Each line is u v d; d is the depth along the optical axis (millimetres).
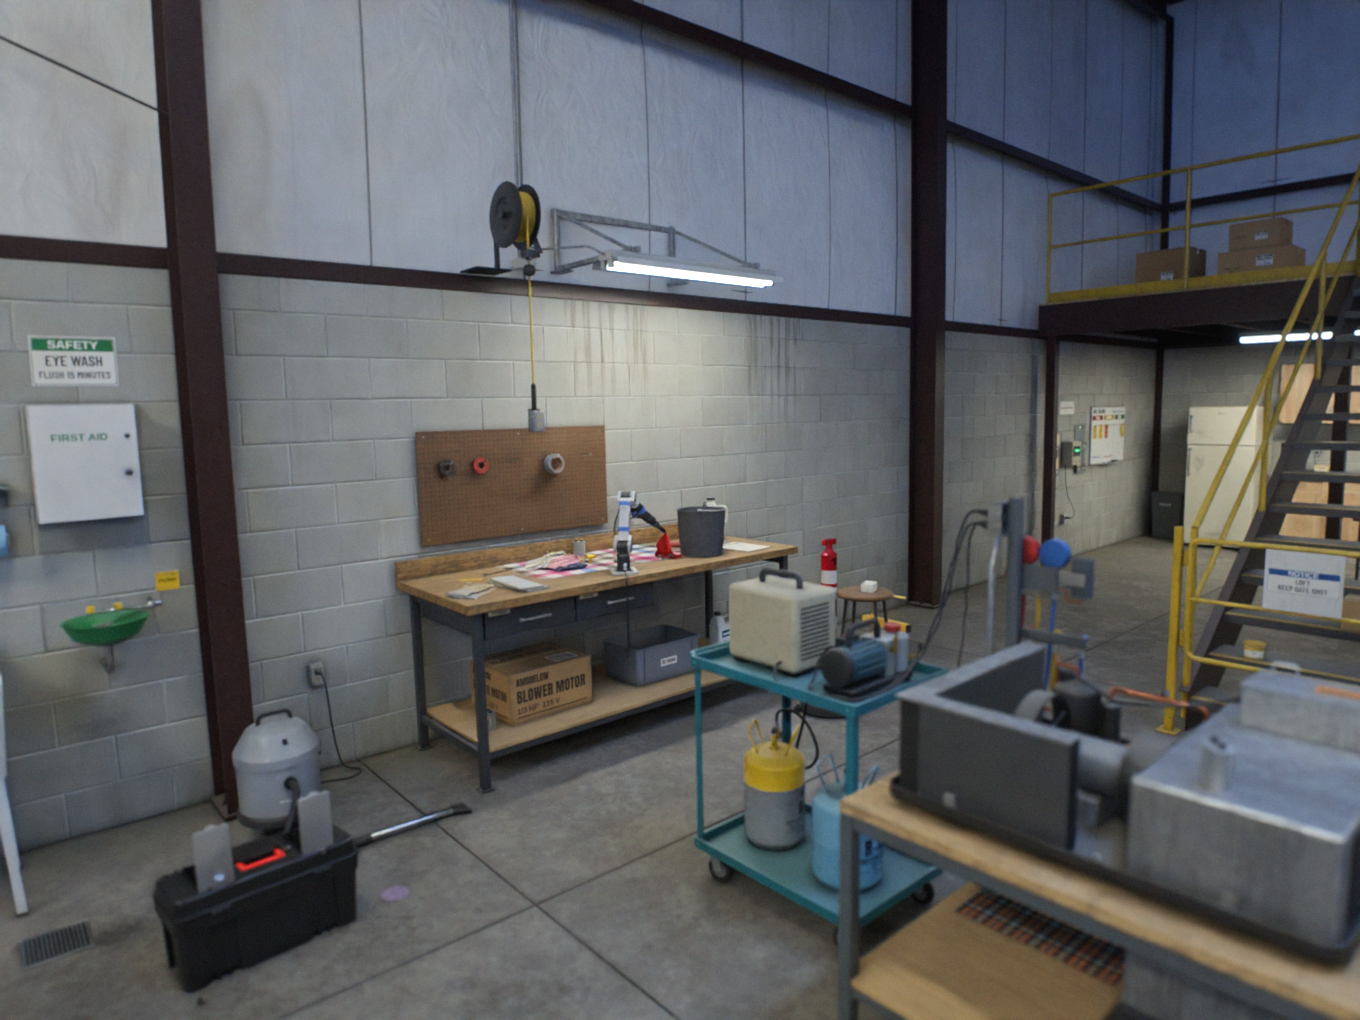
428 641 4512
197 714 3794
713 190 5822
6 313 3234
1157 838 1677
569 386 4978
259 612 3940
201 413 3497
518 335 4732
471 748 3989
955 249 7825
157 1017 2438
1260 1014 1682
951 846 1937
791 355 6223
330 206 4169
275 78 3949
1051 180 9031
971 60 7790
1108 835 1912
